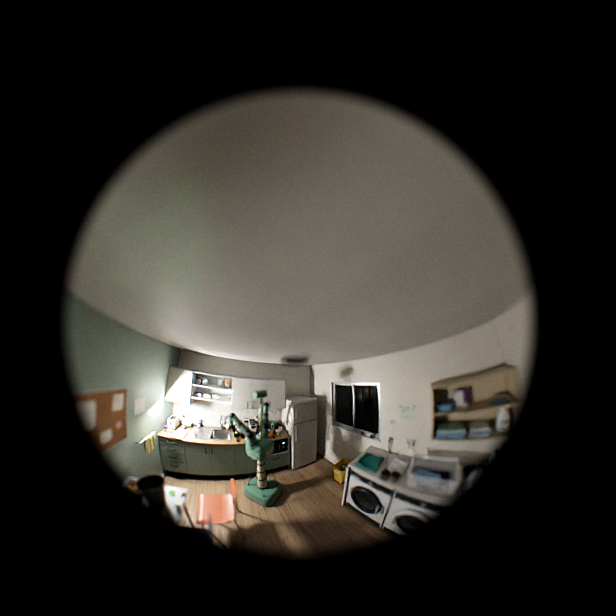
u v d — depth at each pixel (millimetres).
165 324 318
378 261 112
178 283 133
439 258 75
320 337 422
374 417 2189
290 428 1666
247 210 66
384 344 608
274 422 1813
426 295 153
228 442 1061
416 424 655
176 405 1139
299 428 1646
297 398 2183
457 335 566
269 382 2075
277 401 1984
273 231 88
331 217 74
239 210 64
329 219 76
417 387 851
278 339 452
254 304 211
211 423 1364
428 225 51
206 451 791
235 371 2084
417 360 959
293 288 170
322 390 2373
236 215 68
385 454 695
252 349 719
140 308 183
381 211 59
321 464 1294
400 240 79
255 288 168
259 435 1151
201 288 155
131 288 101
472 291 94
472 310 162
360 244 96
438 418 469
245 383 1838
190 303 194
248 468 927
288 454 1354
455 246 50
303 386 2726
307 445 1531
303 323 297
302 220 79
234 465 863
